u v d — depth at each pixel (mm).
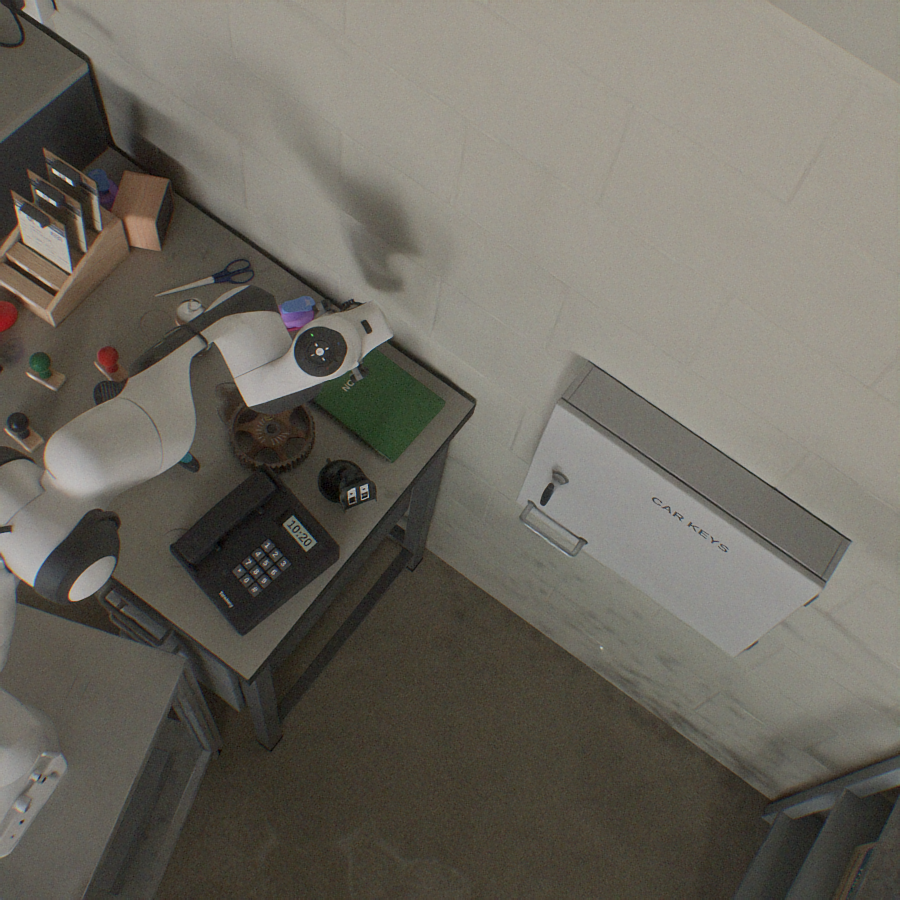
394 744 2789
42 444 2017
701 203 1417
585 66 1361
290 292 2213
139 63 1990
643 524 1928
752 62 1212
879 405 1503
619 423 1801
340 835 2688
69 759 1890
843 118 1196
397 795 2743
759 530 1762
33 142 2075
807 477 1723
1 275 2080
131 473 1459
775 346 1539
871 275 1338
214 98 1928
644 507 1880
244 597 1931
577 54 1355
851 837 2348
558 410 1808
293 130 1855
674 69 1283
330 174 1888
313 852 2664
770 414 1659
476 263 1824
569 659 2939
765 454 1742
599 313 1725
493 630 2940
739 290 1496
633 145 1411
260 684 2145
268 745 2679
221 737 2736
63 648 1959
